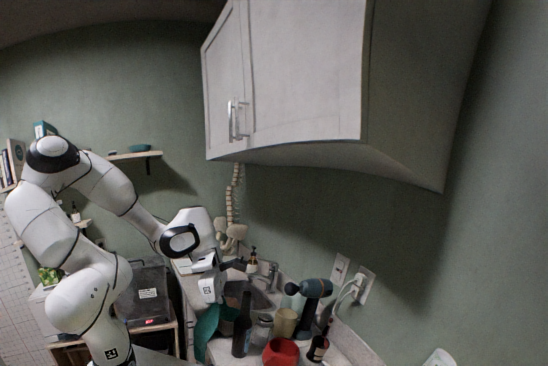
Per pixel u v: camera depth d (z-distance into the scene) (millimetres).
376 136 157
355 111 140
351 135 178
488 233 135
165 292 1309
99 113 743
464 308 254
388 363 536
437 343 353
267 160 652
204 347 833
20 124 636
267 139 379
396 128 134
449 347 316
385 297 505
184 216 543
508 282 124
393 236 409
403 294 437
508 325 143
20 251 1204
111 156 831
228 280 1183
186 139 952
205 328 822
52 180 352
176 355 1691
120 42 390
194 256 634
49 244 369
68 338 1363
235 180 1027
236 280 1182
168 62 544
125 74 575
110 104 714
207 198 1237
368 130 153
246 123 420
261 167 914
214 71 402
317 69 134
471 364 253
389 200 369
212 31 238
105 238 1309
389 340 521
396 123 127
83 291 395
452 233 225
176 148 987
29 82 442
